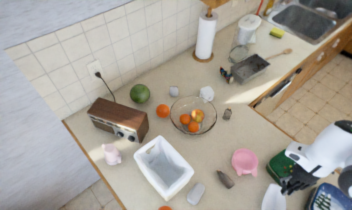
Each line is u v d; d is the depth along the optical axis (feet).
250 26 4.243
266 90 4.470
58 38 2.995
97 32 3.318
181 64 4.854
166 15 4.037
